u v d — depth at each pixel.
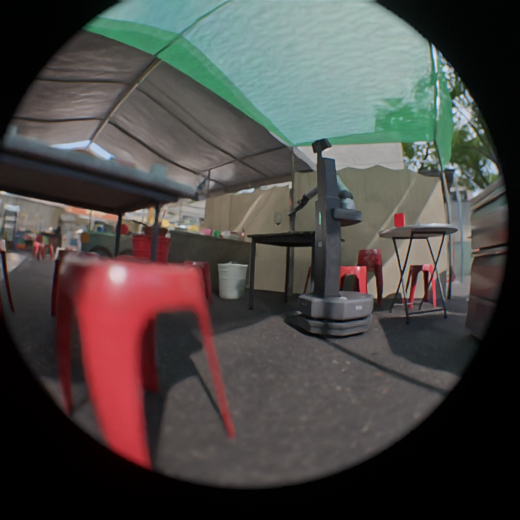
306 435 0.407
